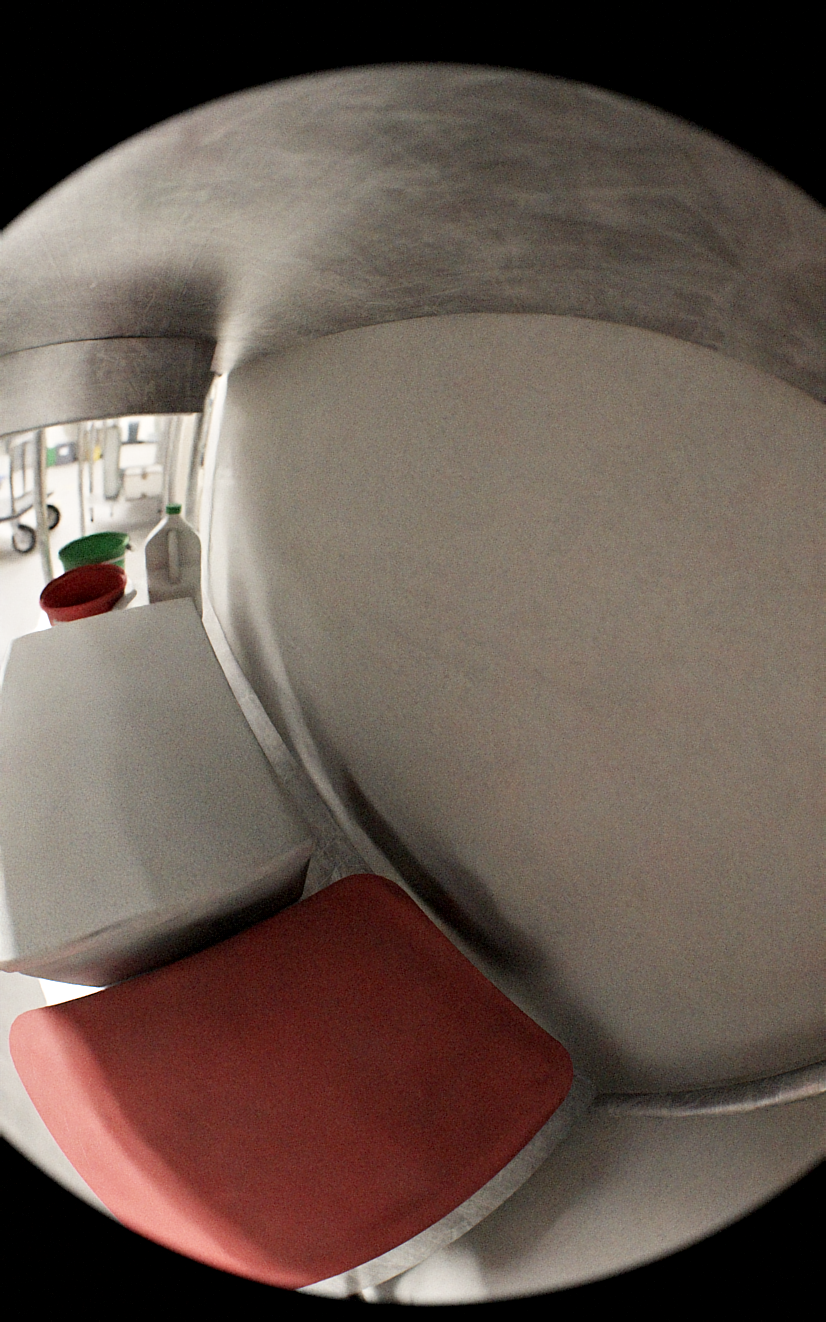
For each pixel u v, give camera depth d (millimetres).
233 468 653
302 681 566
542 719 262
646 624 190
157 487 1477
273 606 593
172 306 156
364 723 451
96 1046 81
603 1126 179
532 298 131
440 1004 228
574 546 211
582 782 248
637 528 177
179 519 620
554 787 267
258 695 787
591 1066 287
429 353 234
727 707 161
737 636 149
